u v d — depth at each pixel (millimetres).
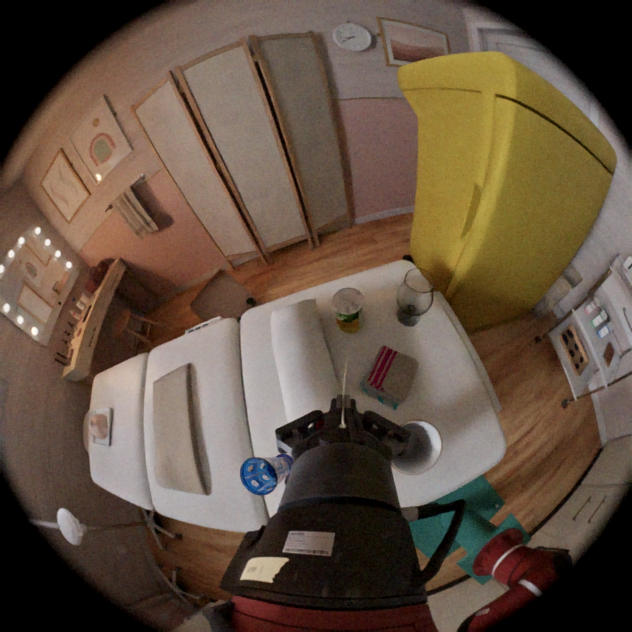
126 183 776
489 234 424
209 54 263
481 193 390
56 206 441
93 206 724
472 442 322
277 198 1204
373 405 427
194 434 452
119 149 542
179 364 595
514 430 670
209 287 1270
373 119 935
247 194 1117
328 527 51
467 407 367
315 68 547
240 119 691
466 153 355
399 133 1036
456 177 459
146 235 1122
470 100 206
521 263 508
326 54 477
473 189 392
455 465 308
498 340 956
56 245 616
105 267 1091
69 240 748
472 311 797
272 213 1292
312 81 621
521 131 147
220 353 584
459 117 288
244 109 645
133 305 1649
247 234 1382
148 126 523
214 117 627
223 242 1471
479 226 428
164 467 378
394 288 574
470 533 303
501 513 429
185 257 1525
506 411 744
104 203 774
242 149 854
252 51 378
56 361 591
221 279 1318
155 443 440
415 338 485
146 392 567
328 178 1239
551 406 621
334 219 1551
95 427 439
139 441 469
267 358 543
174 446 426
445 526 474
